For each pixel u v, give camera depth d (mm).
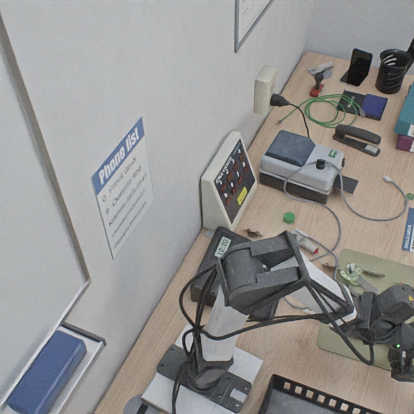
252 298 842
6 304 711
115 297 1071
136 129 928
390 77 1749
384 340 1008
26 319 767
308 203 1497
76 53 709
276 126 1706
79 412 1080
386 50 1767
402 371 1011
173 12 929
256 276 837
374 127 1696
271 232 1433
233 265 863
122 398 1150
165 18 909
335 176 1461
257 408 1132
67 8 664
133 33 827
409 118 1569
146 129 970
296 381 1103
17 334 758
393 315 990
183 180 1226
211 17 1089
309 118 1722
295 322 1261
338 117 1730
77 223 846
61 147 743
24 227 696
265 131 1691
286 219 1439
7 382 772
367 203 1494
